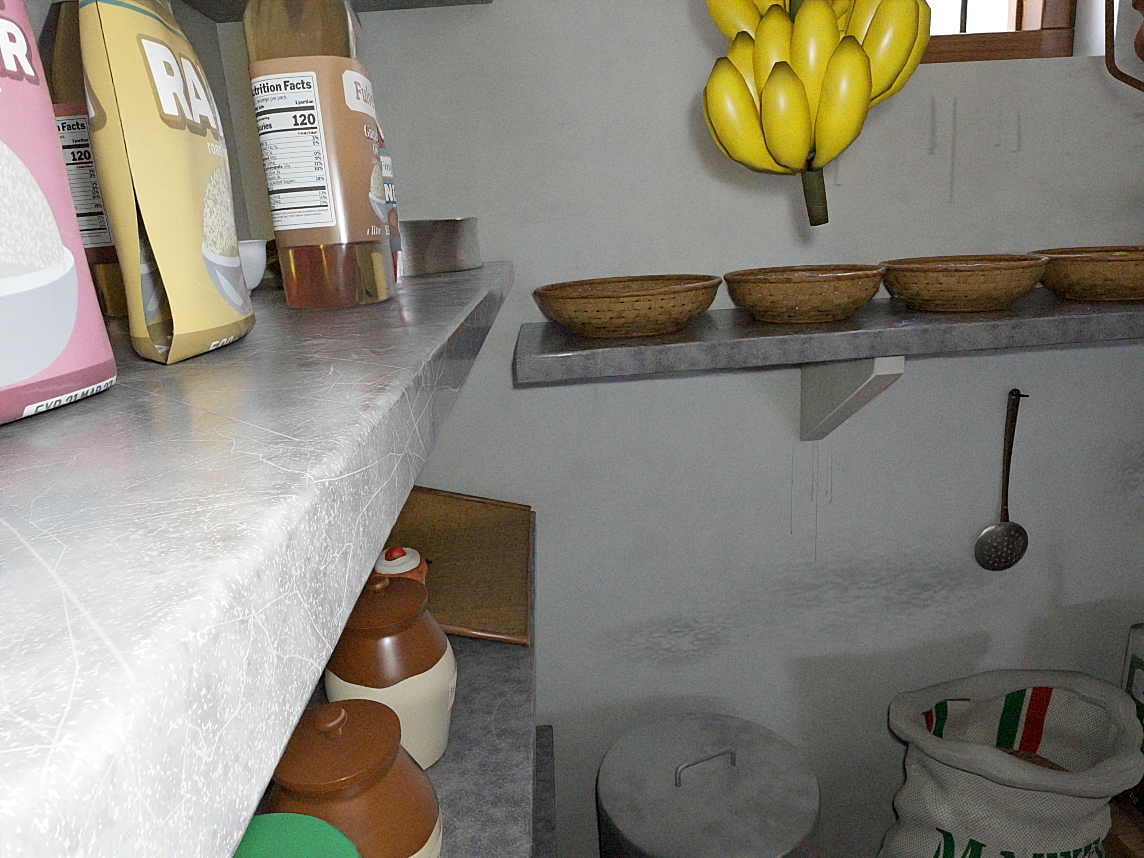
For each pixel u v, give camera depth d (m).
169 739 0.081
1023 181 1.164
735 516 1.295
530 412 1.232
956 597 1.356
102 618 0.090
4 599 0.096
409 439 0.230
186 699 0.085
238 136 1.102
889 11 0.465
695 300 0.936
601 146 1.127
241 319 0.342
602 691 1.377
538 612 1.329
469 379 1.213
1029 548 1.336
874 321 0.958
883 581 1.341
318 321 0.428
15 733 0.068
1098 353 1.244
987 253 1.192
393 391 0.219
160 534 0.116
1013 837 1.060
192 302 0.302
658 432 1.250
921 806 1.118
